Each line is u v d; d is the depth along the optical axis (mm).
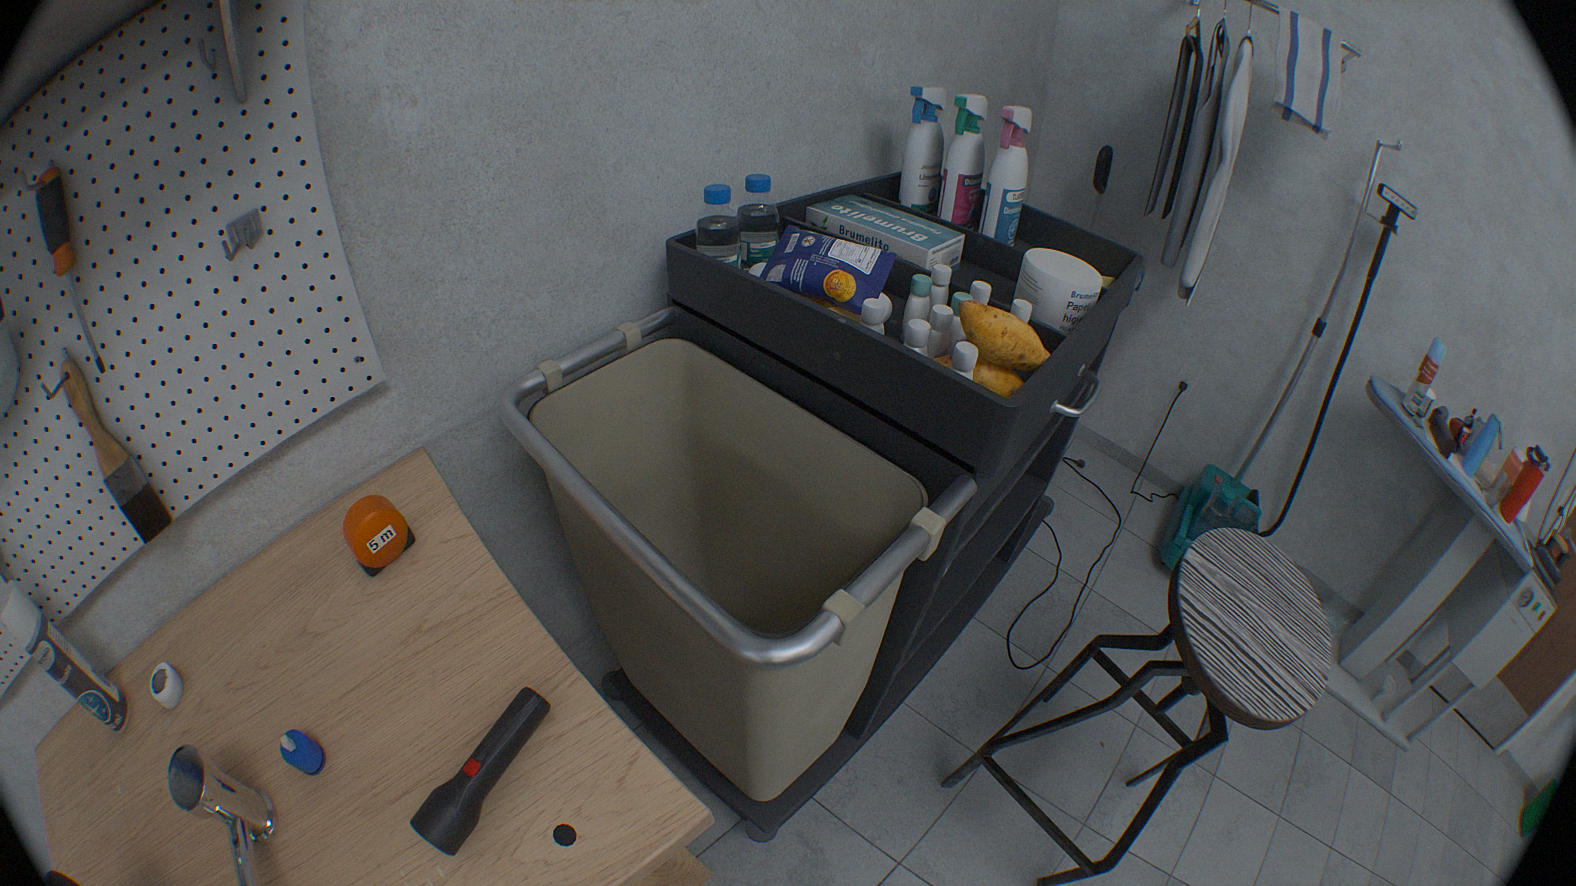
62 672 150
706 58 643
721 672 543
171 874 144
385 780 325
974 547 1053
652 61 592
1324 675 447
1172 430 1706
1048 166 1606
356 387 502
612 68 560
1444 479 641
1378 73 563
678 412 827
